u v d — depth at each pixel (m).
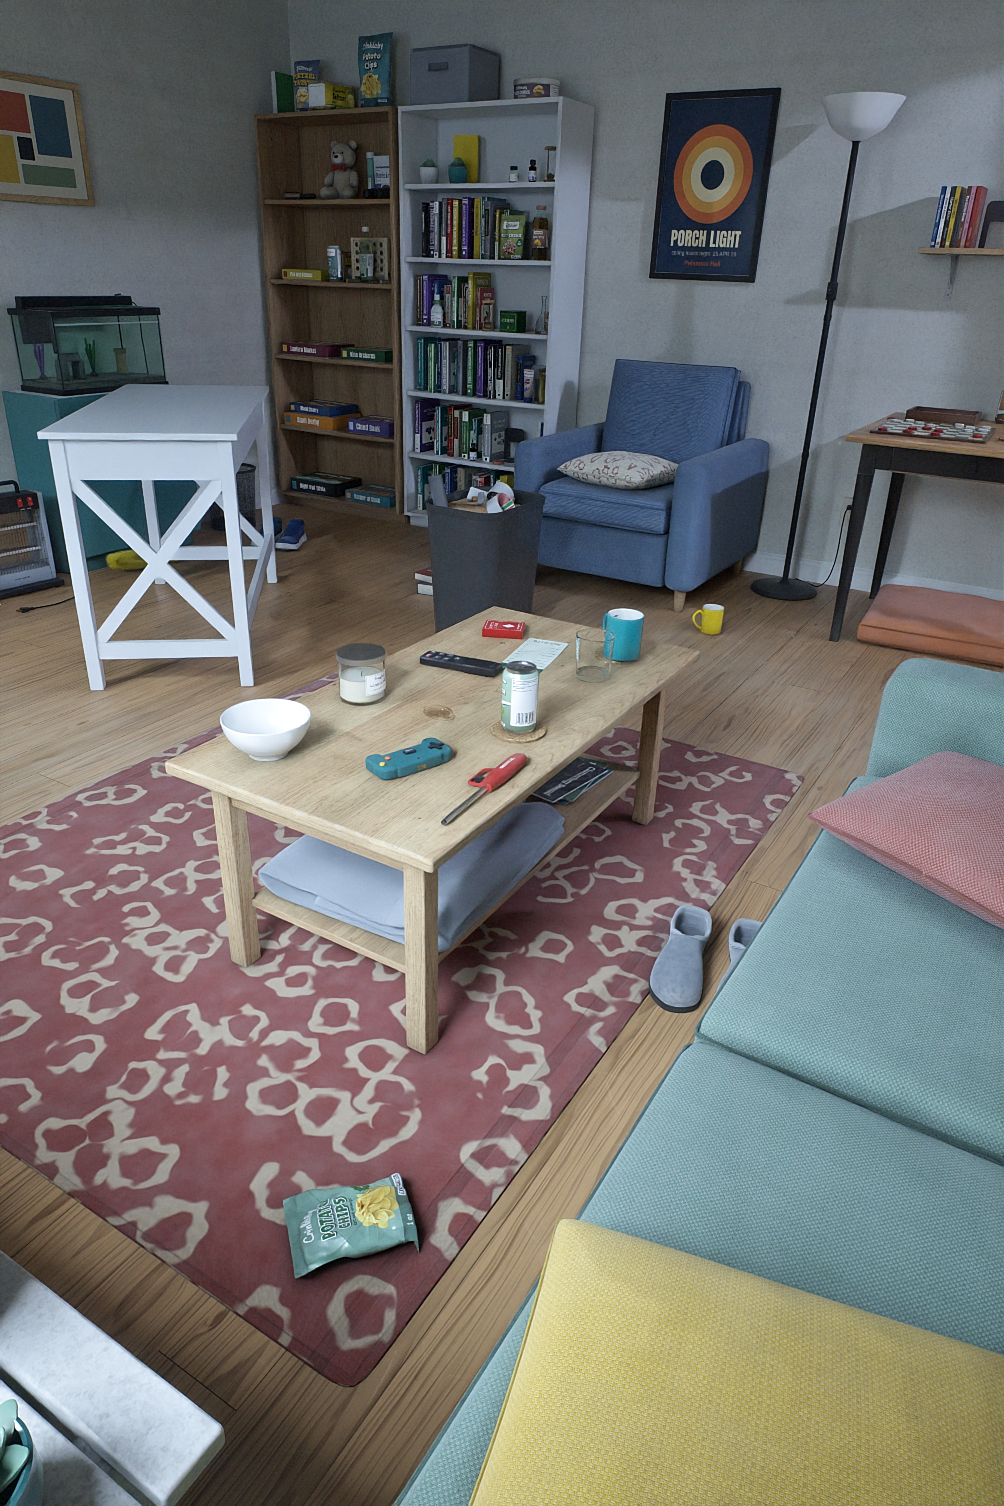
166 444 2.700
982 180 3.453
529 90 3.911
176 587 2.883
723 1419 0.613
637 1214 0.876
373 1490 1.058
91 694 2.957
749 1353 0.658
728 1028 1.118
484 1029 1.697
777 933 1.262
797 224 3.808
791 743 2.785
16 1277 0.735
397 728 1.778
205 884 2.067
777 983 1.167
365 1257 1.301
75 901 1.999
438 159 4.445
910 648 3.483
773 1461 0.590
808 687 3.170
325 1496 1.052
